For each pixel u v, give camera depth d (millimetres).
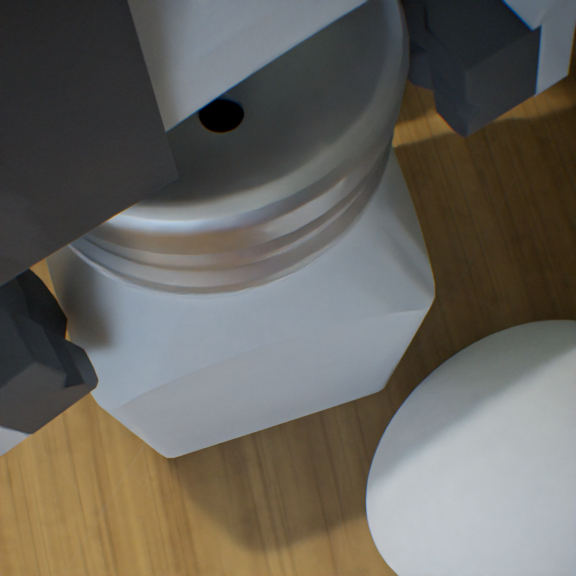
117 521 160
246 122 69
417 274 102
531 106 169
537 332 126
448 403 123
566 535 114
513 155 167
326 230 82
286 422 161
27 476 163
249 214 69
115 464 162
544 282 162
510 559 117
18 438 96
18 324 84
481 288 163
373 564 155
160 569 158
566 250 163
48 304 98
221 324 95
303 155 68
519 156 167
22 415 91
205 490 160
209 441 153
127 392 103
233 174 68
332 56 70
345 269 94
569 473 112
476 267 164
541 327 127
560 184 165
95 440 163
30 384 85
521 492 114
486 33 75
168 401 111
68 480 162
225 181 68
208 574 157
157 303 93
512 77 80
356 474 158
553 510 113
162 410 115
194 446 153
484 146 168
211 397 117
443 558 121
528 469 114
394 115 71
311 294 94
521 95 85
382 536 130
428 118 170
